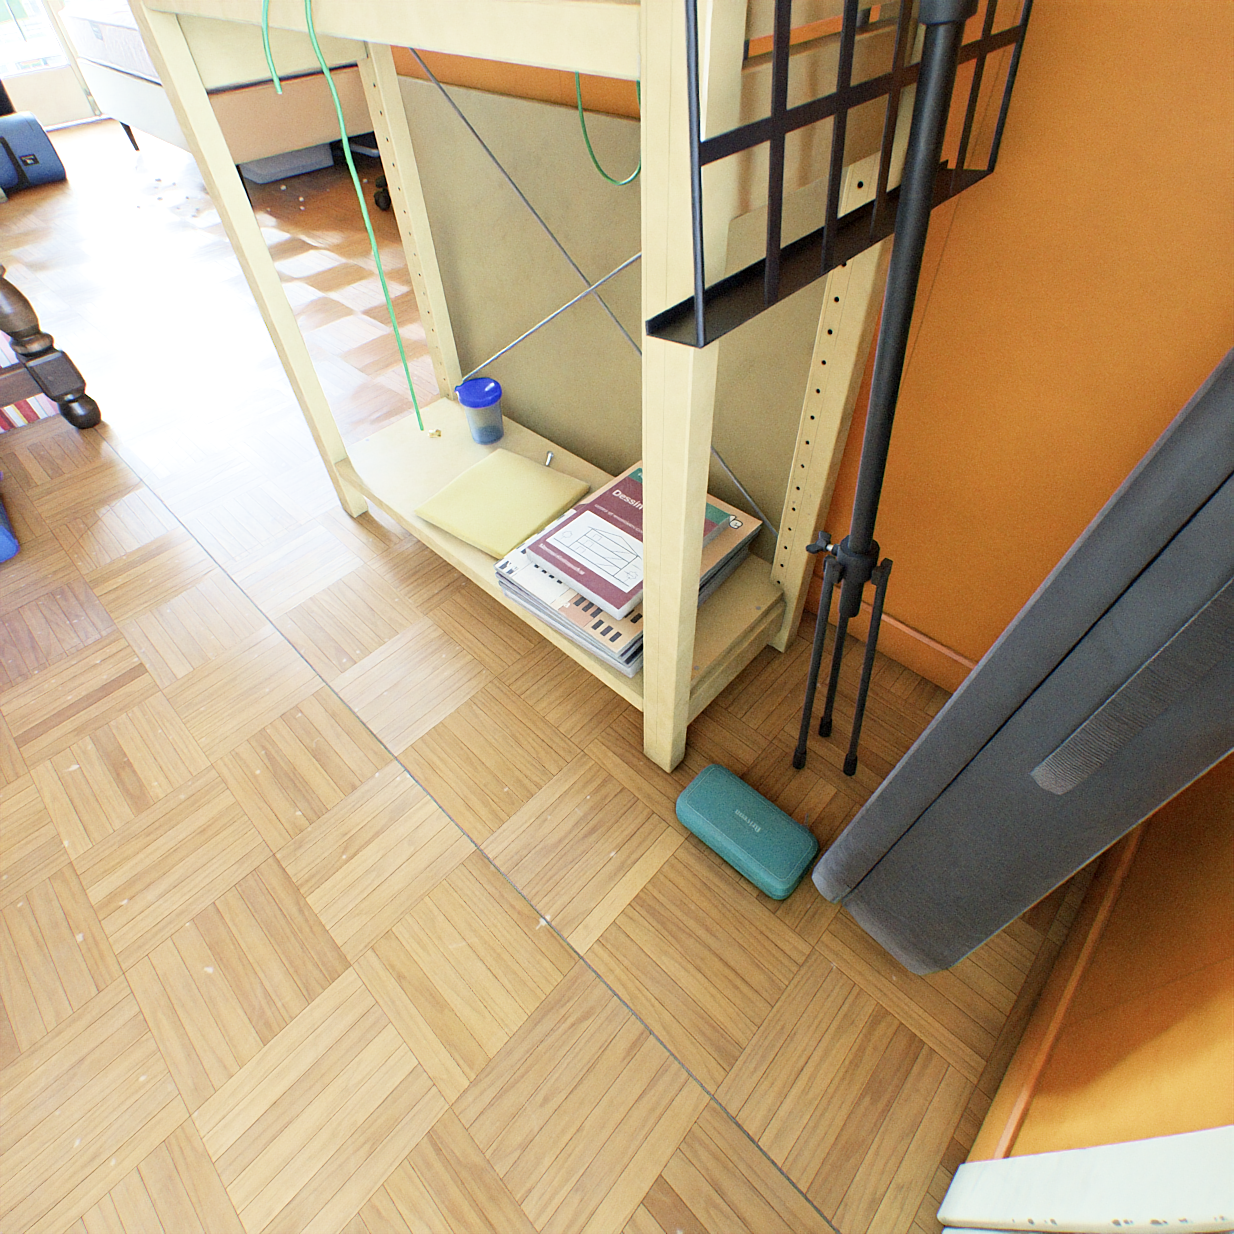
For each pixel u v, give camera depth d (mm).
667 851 796
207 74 787
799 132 429
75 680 1004
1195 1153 326
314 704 959
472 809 841
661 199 391
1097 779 412
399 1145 616
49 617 1095
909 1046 653
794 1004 681
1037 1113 542
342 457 1158
